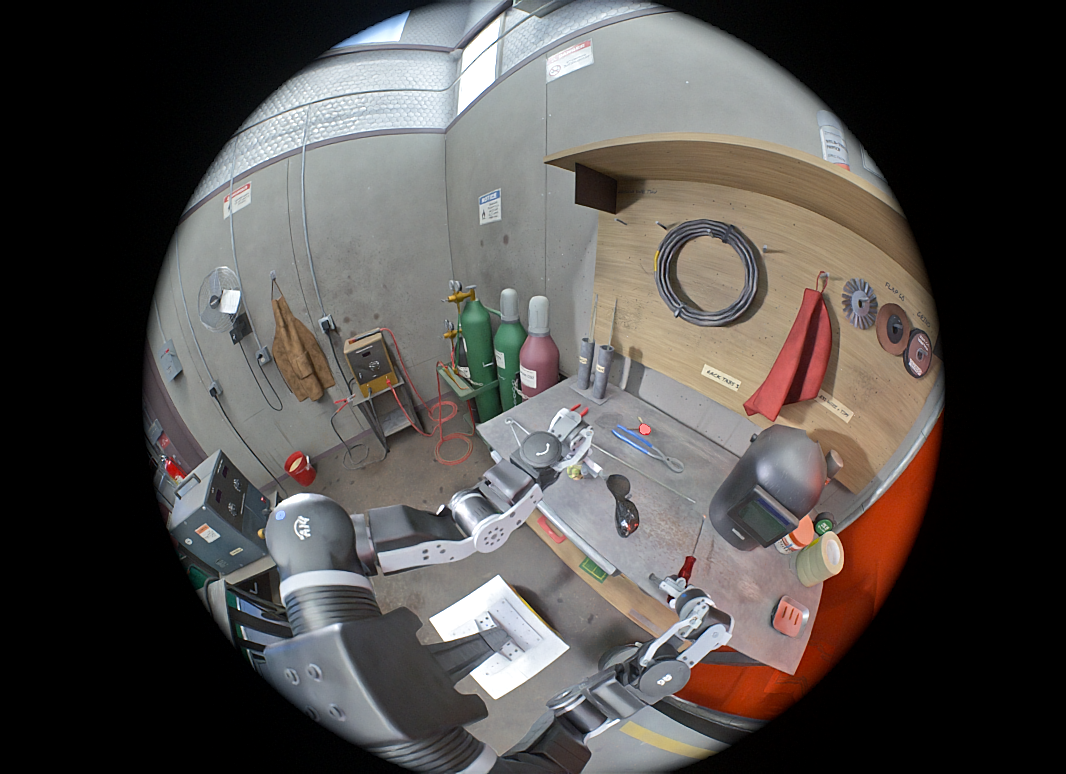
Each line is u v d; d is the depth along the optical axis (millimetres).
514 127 606
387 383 1355
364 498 1231
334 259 979
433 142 927
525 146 641
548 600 856
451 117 884
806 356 303
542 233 837
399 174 949
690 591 218
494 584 604
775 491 253
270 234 518
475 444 1733
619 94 288
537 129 553
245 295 546
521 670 350
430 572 924
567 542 886
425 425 1882
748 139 105
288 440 1133
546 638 450
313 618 51
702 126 228
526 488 291
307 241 757
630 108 310
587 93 337
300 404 1163
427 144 913
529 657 392
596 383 769
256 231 414
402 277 1409
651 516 448
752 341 428
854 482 200
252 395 795
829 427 284
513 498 276
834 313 215
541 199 749
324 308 1080
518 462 315
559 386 871
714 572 307
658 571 340
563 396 820
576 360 1018
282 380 991
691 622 138
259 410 868
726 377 521
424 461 1566
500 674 332
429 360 1907
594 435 666
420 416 1975
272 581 370
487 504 289
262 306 692
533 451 324
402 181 997
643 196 469
